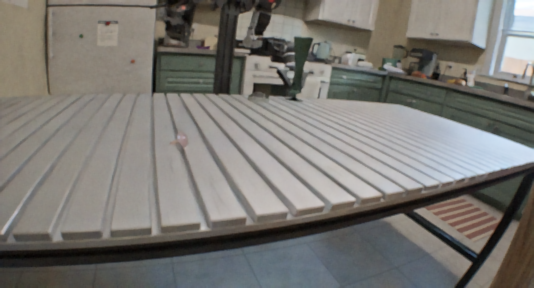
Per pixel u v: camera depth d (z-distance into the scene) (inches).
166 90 75.57
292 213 10.92
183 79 75.49
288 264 42.31
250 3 38.21
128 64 63.62
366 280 39.41
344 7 93.95
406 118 35.43
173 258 40.45
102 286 32.11
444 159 19.31
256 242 11.08
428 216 60.22
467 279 34.56
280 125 23.26
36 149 13.01
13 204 7.94
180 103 28.21
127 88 66.06
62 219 8.44
